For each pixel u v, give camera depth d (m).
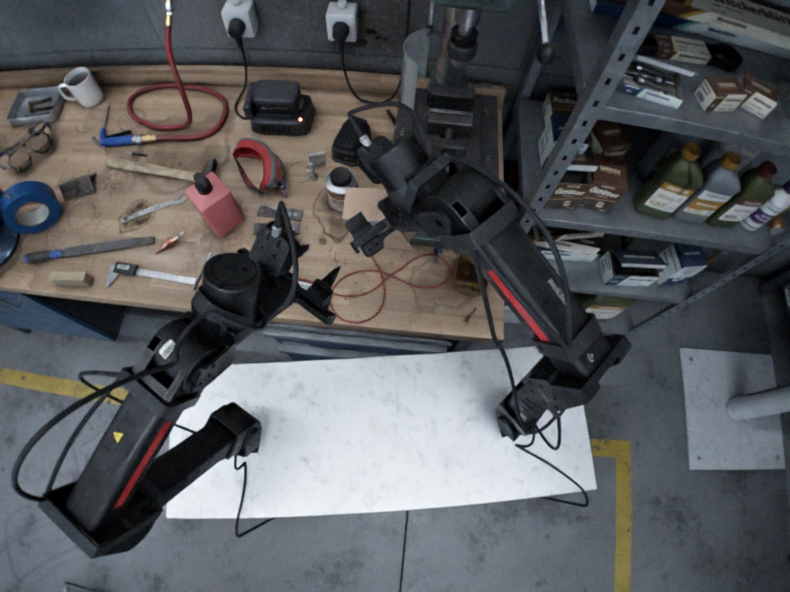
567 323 0.425
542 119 1.172
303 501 0.816
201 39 1.120
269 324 1.127
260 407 0.878
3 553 1.534
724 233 1.057
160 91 1.224
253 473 0.833
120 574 1.537
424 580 1.562
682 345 1.896
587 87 0.695
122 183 1.108
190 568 1.559
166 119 1.185
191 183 1.107
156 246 1.042
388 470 0.839
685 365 1.850
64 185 1.068
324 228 1.063
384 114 1.192
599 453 1.730
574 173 0.990
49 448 1.699
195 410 0.873
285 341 1.384
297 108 1.104
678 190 0.951
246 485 0.824
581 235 1.340
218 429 0.705
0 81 1.217
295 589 1.544
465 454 0.851
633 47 0.582
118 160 1.108
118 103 1.210
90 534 0.435
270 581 1.552
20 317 1.523
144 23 1.071
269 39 1.112
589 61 0.743
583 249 1.374
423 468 0.841
